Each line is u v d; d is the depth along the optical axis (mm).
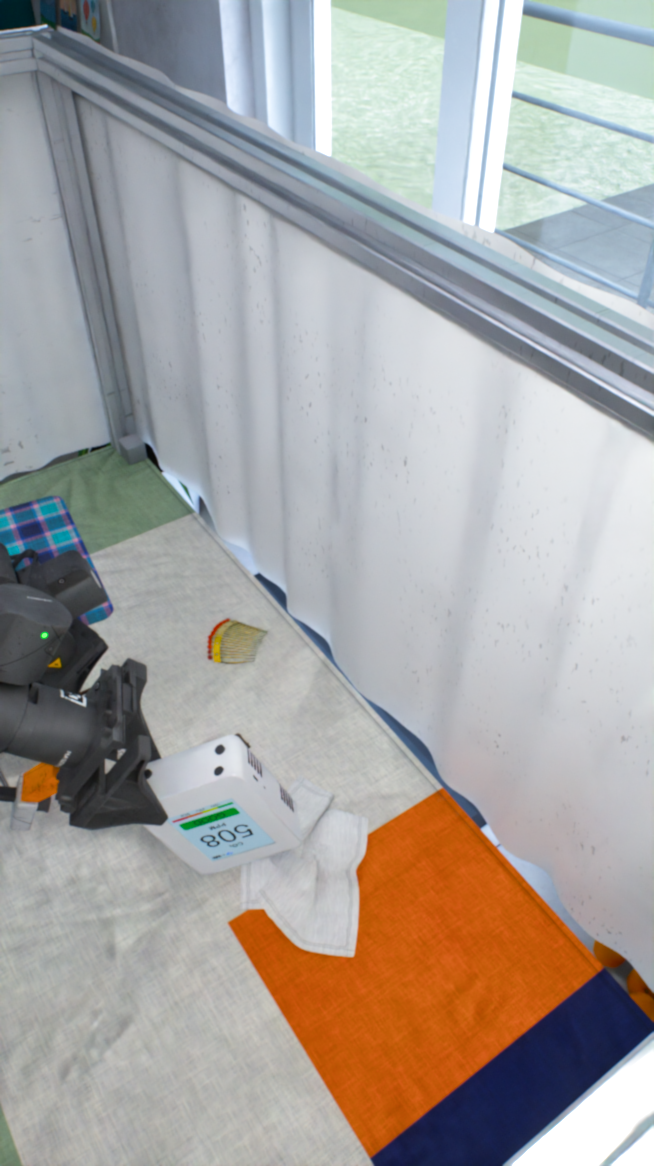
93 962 919
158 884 982
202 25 1673
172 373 1352
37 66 1152
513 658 850
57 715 653
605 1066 843
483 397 740
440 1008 883
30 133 1238
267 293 987
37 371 1464
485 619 853
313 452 1037
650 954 873
